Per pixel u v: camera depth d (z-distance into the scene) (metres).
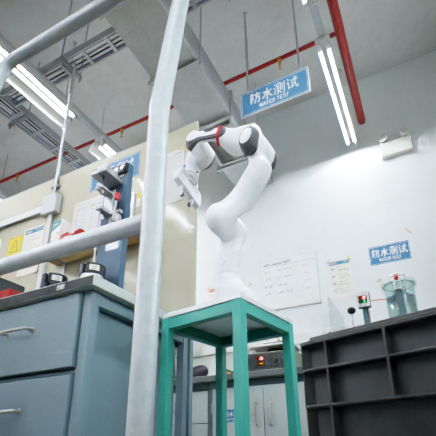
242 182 1.742
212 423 3.073
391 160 3.820
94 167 2.807
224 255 1.676
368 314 3.112
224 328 1.711
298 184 4.207
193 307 1.509
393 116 3.957
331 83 3.335
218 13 3.629
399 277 2.856
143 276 0.389
